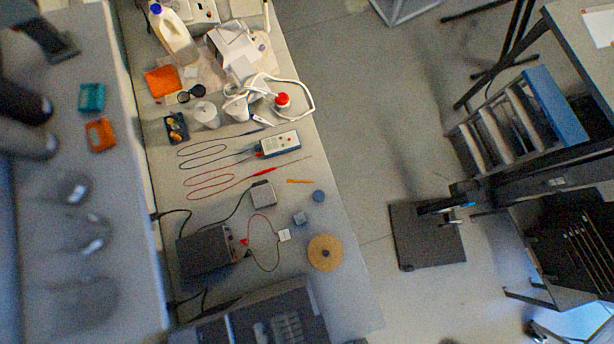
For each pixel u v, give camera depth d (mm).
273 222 1057
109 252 528
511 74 2244
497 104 1620
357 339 1098
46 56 613
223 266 939
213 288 998
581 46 1255
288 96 1121
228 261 940
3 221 525
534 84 1293
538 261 1512
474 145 1839
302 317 700
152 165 1106
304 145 1132
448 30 2340
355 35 2320
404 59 2269
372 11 2380
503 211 1617
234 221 1056
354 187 2009
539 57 2283
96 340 492
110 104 601
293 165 1111
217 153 1120
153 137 1134
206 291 984
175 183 1089
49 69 619
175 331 680
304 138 1139
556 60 2277
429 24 2353
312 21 2350
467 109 2013
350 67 2246
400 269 1876
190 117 1157
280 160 1116
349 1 2402
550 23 1303
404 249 1865
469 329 1792
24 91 540
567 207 1445
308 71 2233
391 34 2326
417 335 1780
